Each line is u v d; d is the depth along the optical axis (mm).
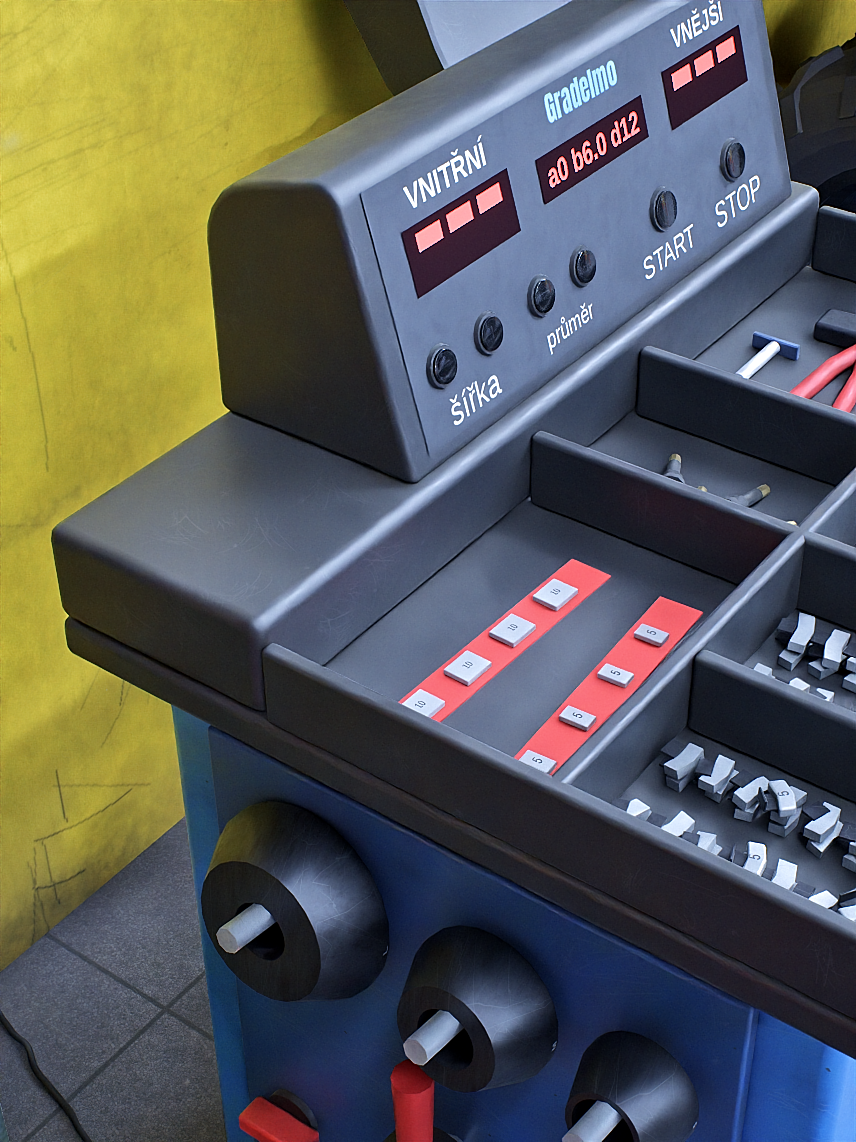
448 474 1156
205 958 1391
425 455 1144
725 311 1401
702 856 908
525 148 1186
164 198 1785
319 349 1129
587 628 1140
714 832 998
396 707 1000
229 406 1209
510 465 1208
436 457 1152
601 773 983
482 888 1108
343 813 1159
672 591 1168
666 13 1294
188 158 1793
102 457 1845
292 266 1107
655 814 984
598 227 1257
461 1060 1118
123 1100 1868
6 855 1943
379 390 1115
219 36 1768
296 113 1903
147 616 1094
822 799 1017
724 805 1014
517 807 970
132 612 1101
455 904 1134
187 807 1296
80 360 1769
